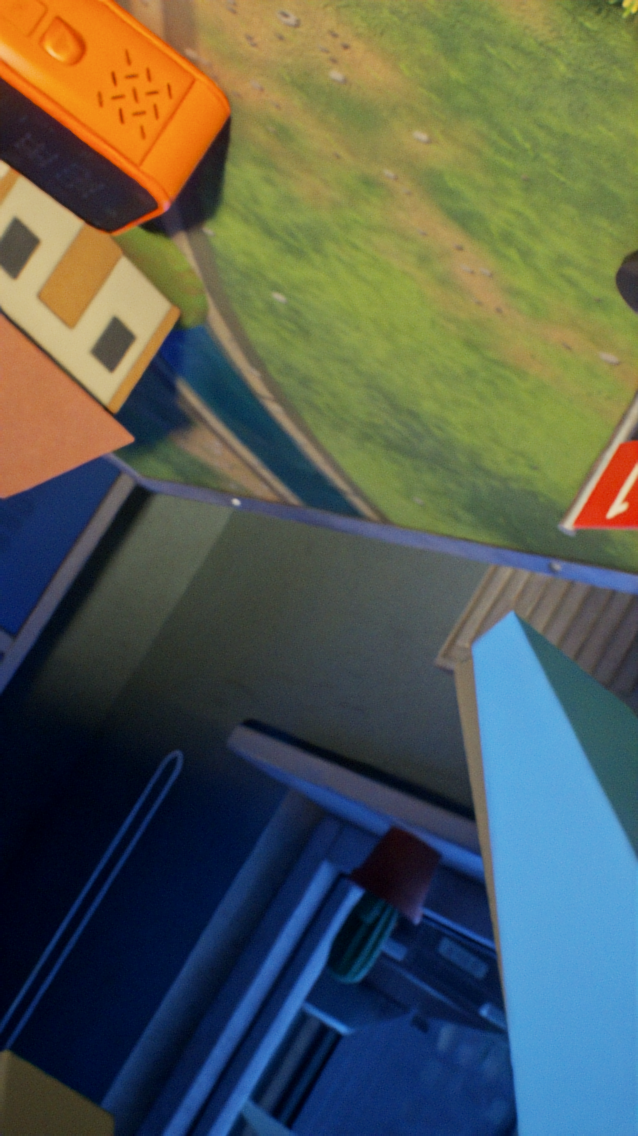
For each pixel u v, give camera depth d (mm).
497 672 102
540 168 417
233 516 2679
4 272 601
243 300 622
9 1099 119
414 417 633
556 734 93
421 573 2251
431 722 2073
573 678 103
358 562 2367
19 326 612
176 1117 2113
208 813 2295
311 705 2263
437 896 1992
